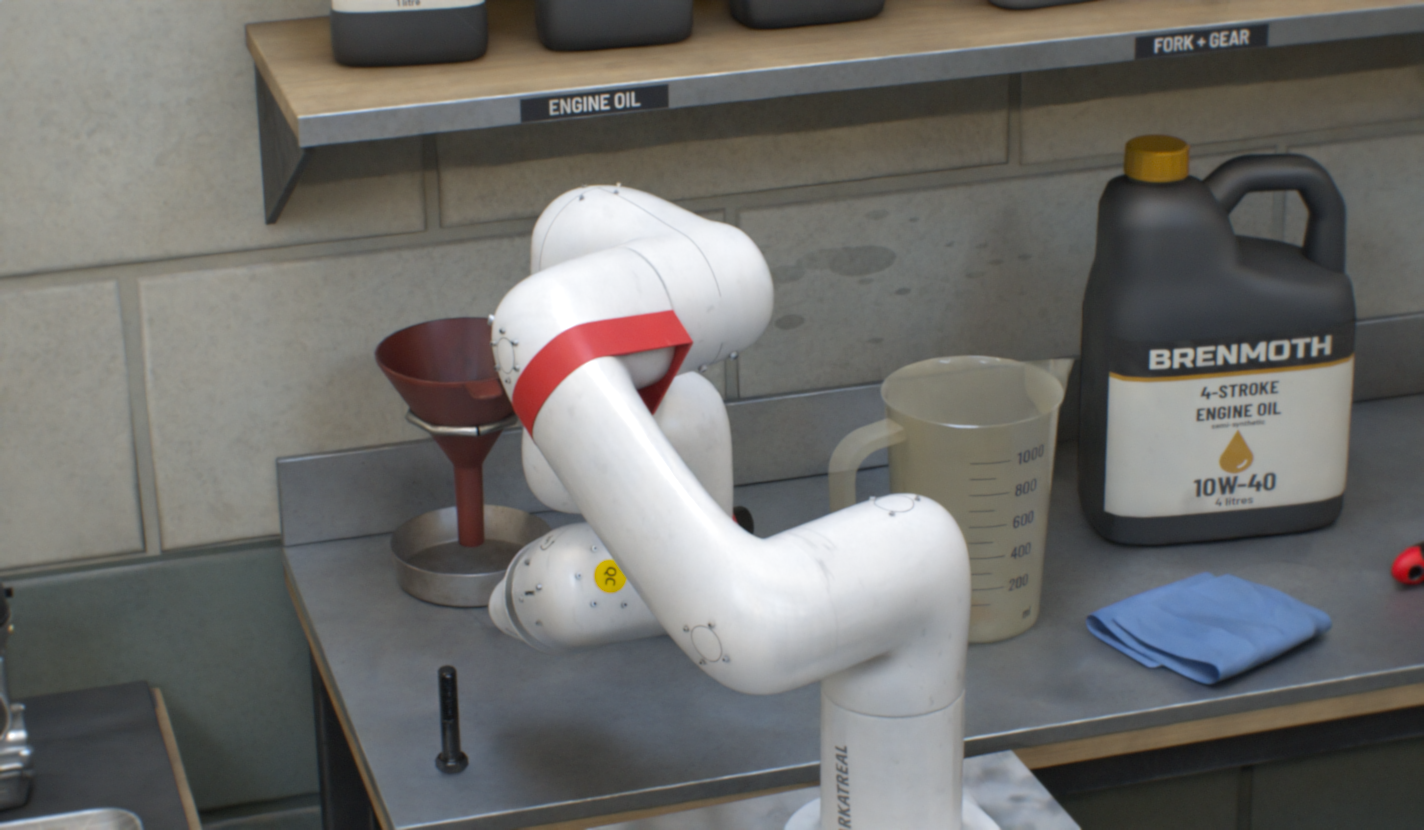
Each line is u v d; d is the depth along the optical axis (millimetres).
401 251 2392
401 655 2278
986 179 2509
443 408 2290
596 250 1874
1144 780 2250
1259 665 2246
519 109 2131
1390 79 2573
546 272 1796
